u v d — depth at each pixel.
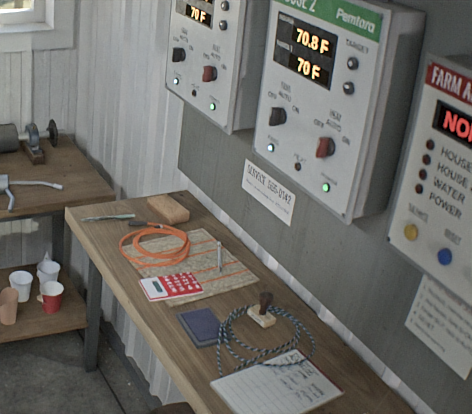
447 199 0.834
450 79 0.814
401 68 0.967
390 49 0.944
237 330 1.281
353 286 1.176
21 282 2.477
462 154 0.803
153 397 2.210
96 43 2.425
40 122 2.547
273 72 1.216
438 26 0.928
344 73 1.023
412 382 1.009
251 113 1.403
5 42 2.359
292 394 1.086
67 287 2.532
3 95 2.457
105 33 2.385
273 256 1.439
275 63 1.207
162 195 1.760
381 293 1.098
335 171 1.067
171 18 1.589
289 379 1.124
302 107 1.141
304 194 1.317
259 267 1.494
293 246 1.364
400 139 1.025
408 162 0.909
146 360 2.292
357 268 1.164
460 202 0.809
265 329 1.281
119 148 2.333
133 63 2.179
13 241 2.704
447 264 0.835
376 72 0.950
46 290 2.413
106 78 2.410
